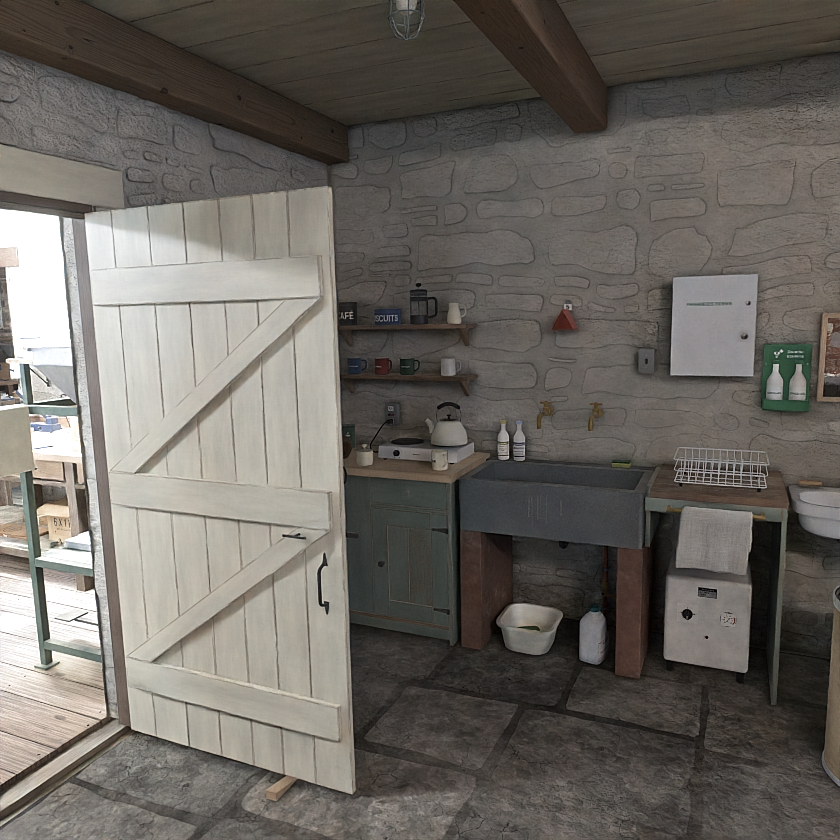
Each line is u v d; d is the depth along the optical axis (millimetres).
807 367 3205
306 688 2457
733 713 2913
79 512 4320
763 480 3143
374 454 3936
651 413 3528
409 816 2357
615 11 2551
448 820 2334
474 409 3915
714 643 3151
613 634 3653
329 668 2403
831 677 2504
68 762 2682
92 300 2605
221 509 2467
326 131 3779
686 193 3324
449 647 3548
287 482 2361
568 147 3510
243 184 3374
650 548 3420
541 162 3576
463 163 3740
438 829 2294
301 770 2522
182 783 2549
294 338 2266
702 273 3346
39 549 3361
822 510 2921
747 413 3350
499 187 3675
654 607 3665
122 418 2630
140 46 2599
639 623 3156
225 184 3257
